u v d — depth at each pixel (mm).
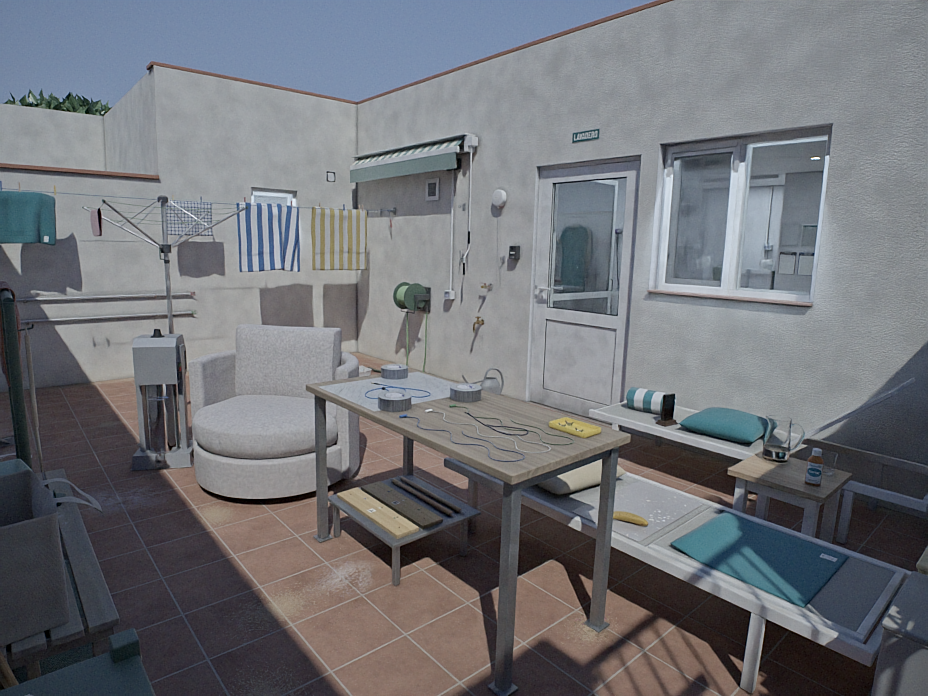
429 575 2387
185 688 1720
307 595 2222
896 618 1323
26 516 1550
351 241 6455
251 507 2958
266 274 6470
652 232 4063
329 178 6804
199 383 3260
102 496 3018
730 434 3183
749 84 3457
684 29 3735
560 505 2369
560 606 2195
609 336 4496
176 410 3482
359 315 7290
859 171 3060
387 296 6756
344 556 2516
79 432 4017
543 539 2712
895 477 3055
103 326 5466
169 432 3443
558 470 1768
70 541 1710
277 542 2616
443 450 1808
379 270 6839
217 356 3414
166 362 3350
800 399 3404
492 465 1647
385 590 2272
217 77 5814
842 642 1535
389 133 6432
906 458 3009
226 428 2930
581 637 2016
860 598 1723
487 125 5232
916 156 2857
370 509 2502
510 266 5172
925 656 1251
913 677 1272
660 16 3854
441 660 1886
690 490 3309
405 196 6304
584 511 2311
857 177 3070
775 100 3353
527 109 4847
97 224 3933
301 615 2098
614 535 2116
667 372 4072
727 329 3711
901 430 3017
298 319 6807
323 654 1897
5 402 4690
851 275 3139
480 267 5478
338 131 6792
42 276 5081
